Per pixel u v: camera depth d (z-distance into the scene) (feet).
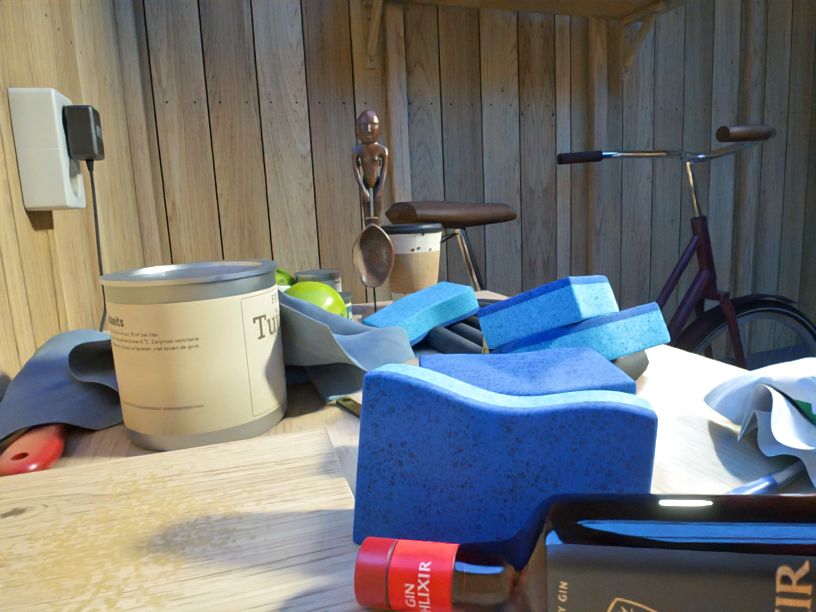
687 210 5.649
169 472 0.855
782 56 5.761
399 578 0.512
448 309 1.709
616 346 1.042
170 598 0.569
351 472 0.940
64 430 1.083
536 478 0.583
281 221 4.359
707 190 5.696
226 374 1.043
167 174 4.041
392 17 4.294
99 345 1.310
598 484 0.565
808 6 5.779
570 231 5.252
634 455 0.554
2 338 1.475
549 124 4.987
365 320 1.783
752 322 6.206
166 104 3.966
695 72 5.422
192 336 1.006
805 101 5.964
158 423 1.030
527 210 5.048
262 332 1.101
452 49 4.589
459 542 0.611
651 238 5.557
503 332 1.106
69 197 1.777
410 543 0.541
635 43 4.789
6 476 0.858
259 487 0.798
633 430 0.553
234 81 4.090
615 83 5.144
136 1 3.800
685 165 4.260
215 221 4.200
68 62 2.409
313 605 0.552
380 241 2.150
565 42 4.913
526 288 5.170
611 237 5.393
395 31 4.319
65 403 1.191
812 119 6.039
